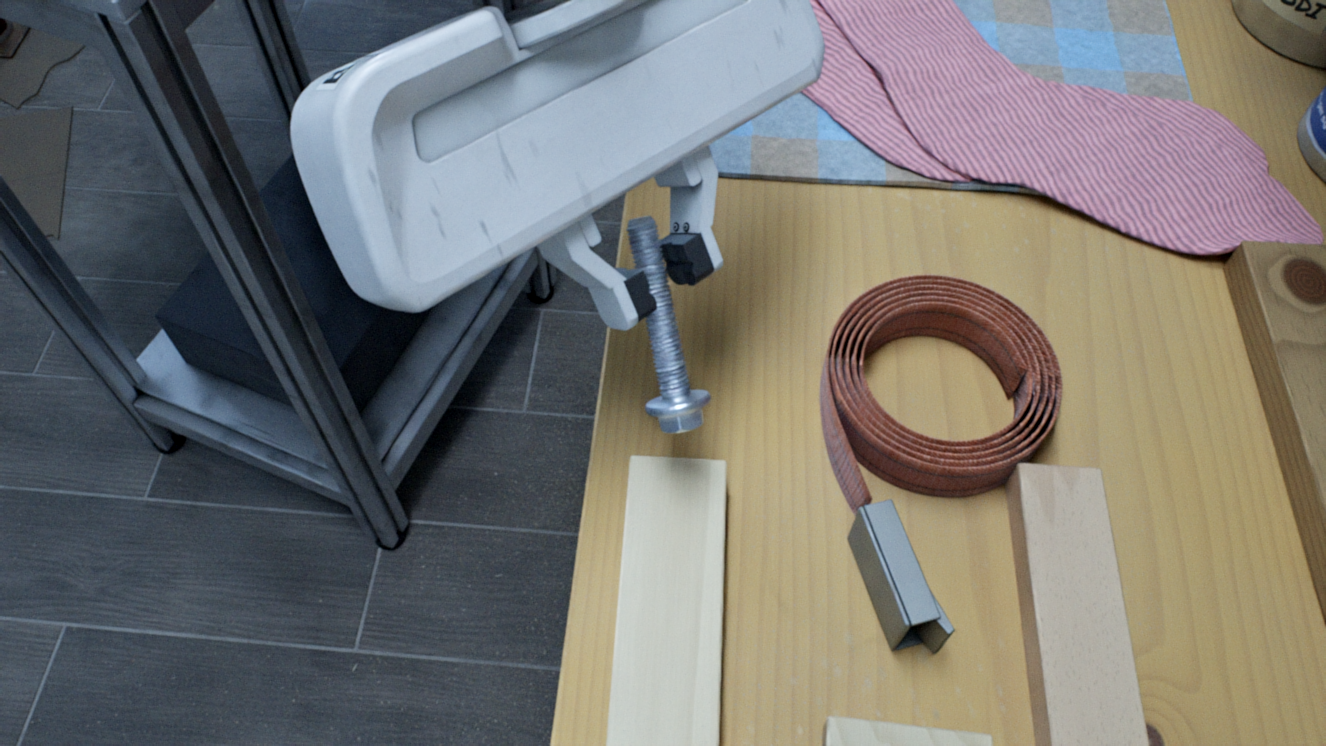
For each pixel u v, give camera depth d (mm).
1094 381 483
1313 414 449
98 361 1215
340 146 301
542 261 1466
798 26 397
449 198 326
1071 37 605
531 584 1315
